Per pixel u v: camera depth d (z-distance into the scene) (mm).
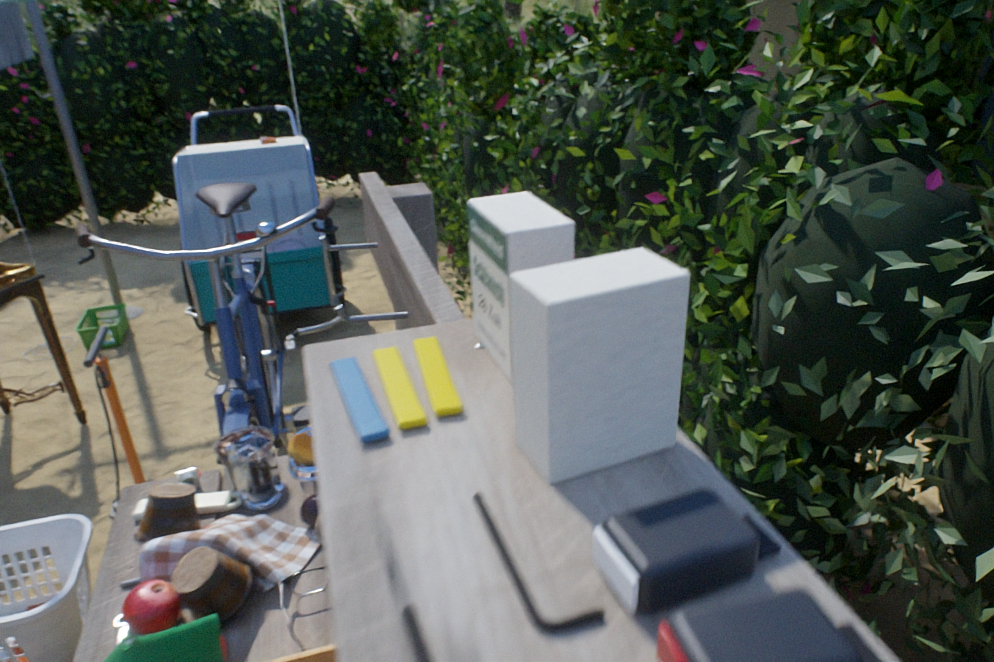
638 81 1899
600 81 2002
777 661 247
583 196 2301
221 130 5436
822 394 1311
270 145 3507
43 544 2049
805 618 262
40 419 3040
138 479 2437
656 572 288
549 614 301
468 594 312
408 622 293
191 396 3168
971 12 1358
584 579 318
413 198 1069
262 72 5277
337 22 5201
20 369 3463
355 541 345
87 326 3704
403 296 814
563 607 304
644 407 381
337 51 5236
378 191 1016
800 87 1757
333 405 457
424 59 5077
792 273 1368
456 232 3842
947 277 1250
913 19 1384
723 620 263
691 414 1818
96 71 4766
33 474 2694
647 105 2077
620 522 312
